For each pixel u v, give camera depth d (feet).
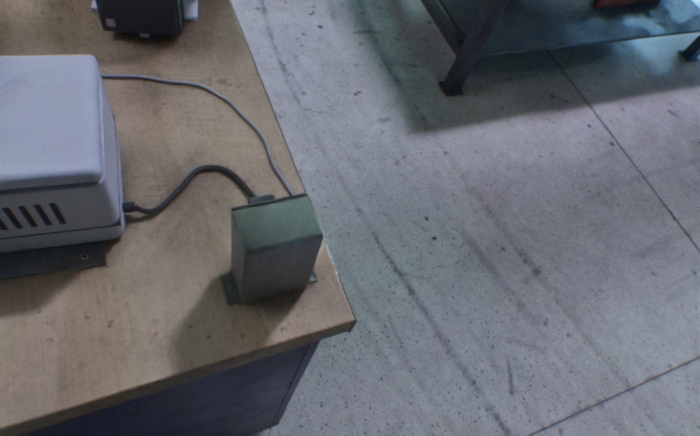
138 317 1.582
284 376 2.459
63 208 1.455
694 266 6.411
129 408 1.910
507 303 5.542
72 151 1.372
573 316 5.636
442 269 5.593
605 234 6.374
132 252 1.688
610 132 7.440
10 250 1.572
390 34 7.542
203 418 2.646
